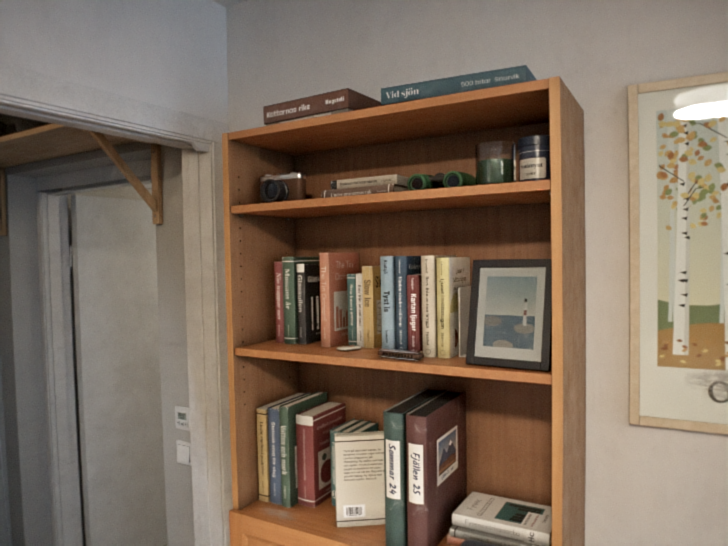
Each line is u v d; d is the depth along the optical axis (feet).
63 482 8.497
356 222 4.967
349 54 5.012
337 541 4.056
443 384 4.612
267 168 4.943
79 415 8.716
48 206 8.314
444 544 4.003
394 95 3.924
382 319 4.164
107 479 8.987
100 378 8.897
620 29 3.898
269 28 5.453
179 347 6.255
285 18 5.352
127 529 9.298
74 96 4.259
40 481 8.337
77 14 4.296
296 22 5.289
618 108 3.928
